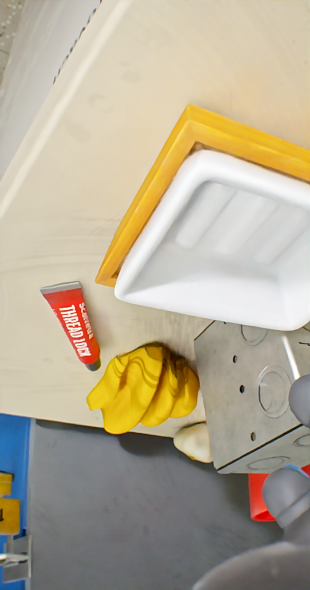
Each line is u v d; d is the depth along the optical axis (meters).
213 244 0.224
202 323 0.328
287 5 0.158
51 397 0.404
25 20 0.685
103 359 0.357
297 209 0.211
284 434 0.239
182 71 0.176
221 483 0.594
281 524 0.148
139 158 0.206
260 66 0.177
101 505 0.480
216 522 0.553
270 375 0.258
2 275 0.263
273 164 0.170
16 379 0.370
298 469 0.159
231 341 0.300
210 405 0.307
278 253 0.231
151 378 0.331
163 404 0.352
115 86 0.178
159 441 0.574
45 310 0.296
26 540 0.411
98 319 0.310
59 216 0.230
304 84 0.184
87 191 0.219
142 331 0.329
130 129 0.194
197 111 0.172
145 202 0.179
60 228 0.237
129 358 0.342
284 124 0.199
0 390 0.383
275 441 0.245
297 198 0.167
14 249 0.247
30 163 0.204
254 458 0.269
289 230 0.218
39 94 0.343
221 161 0.157
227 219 0.211
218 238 0.221
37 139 0.197
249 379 0.275
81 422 0.459
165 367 0.352
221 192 0.193
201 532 0.532
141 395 0.339
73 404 0.421
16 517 0.422
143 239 0.184
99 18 0.170
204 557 0.513
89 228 0.239
